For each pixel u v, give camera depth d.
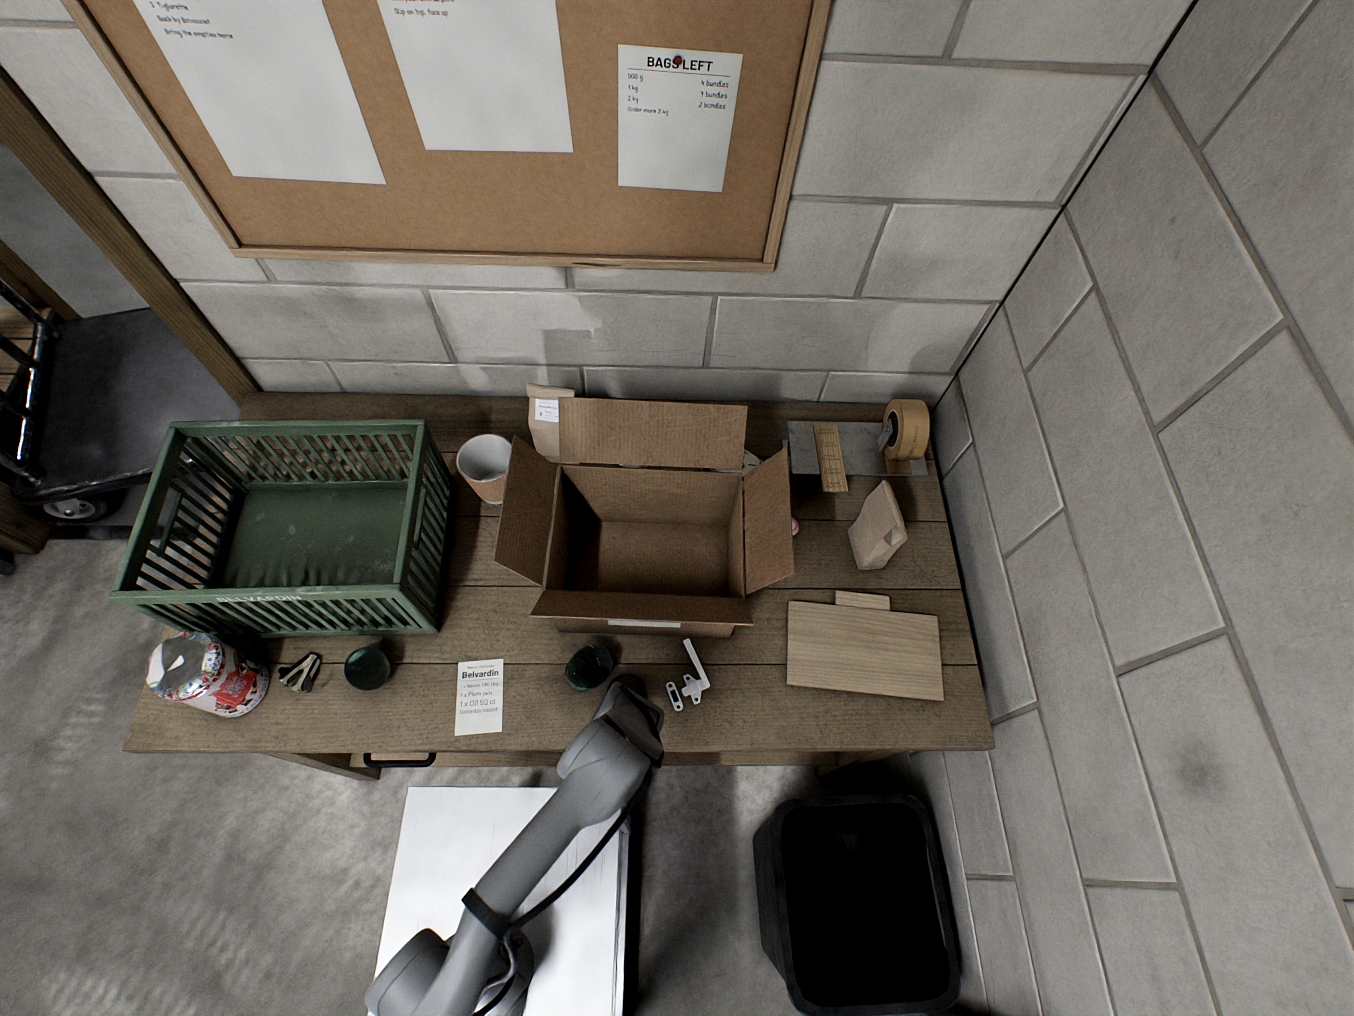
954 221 1.044
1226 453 0.727
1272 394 0.674
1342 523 0.605
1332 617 0.613
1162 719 0.812
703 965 1.678
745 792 1.864
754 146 0.921
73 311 2.322
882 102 0.878
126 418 1.986
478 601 1.197
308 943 1.663
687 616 0.913
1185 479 0.782
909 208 1.022
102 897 1.687
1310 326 0.637
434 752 1.106
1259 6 0.694
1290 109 0.659
